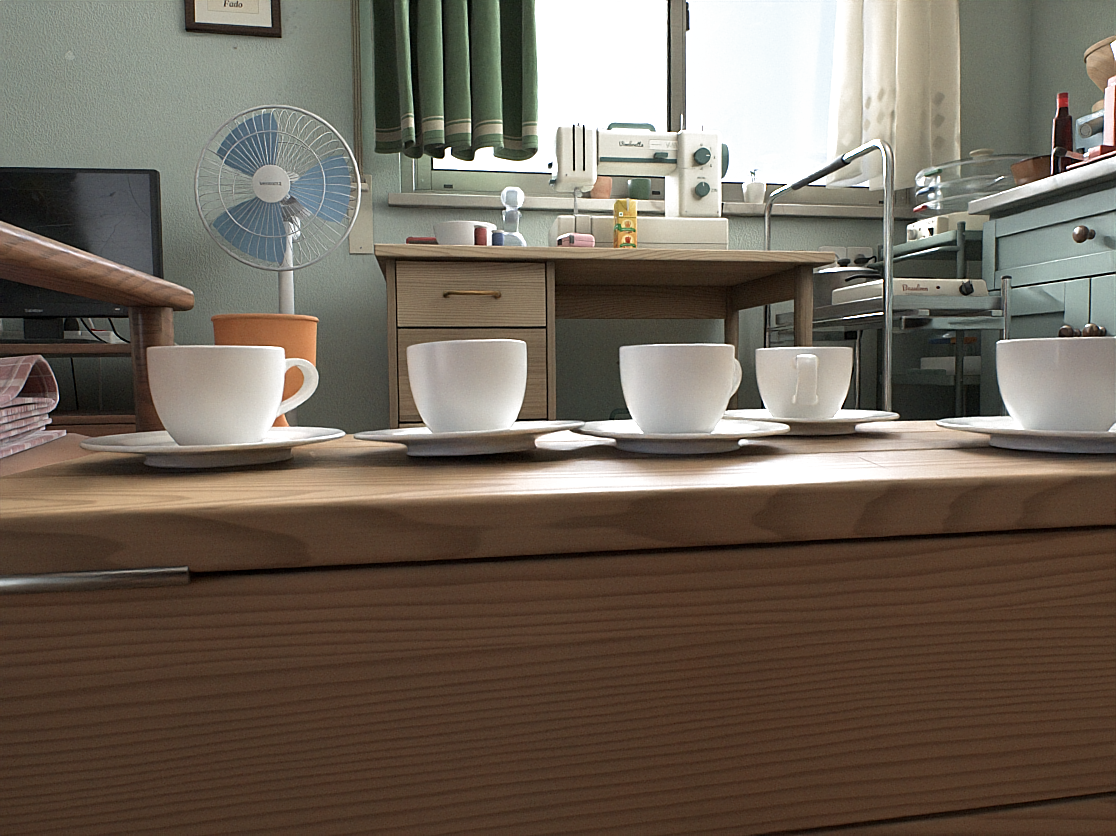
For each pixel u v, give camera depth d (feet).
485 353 1.299
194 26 6.174
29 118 6.046
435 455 1.294
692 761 0.988
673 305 6.692
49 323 5.393
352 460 1.308
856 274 6.293
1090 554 1.077
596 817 0.969
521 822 0.952
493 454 1.380
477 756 0.938
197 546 0.861
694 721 0.986
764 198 7.515
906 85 7.101
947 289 5.352
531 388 5.136
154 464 1.231
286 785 0.900
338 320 6.525
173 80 6.214
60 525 0.835
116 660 0.861
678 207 5.672
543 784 0.955
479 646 0.932
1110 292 4.869
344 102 6.450
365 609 0.907
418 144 6.376
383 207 6.545
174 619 0.870
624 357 1.425
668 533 0.956
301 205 5.750
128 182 5.334
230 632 0.881
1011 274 5.685
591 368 6.926
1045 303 5.380
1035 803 1.091
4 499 0.928
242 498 0.917
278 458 1.294
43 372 2.289
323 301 6.496
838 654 1.017
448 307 5.016
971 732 1.057
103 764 0.864
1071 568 1.073
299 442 1.215
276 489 0.986
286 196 5.580
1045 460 1.205
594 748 0.964
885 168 5.060
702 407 1.378
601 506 0.940
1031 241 5.526
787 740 1.010
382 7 6.215
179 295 2.449
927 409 7.530
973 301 5.269
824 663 1.014
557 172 5.558
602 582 0.956
